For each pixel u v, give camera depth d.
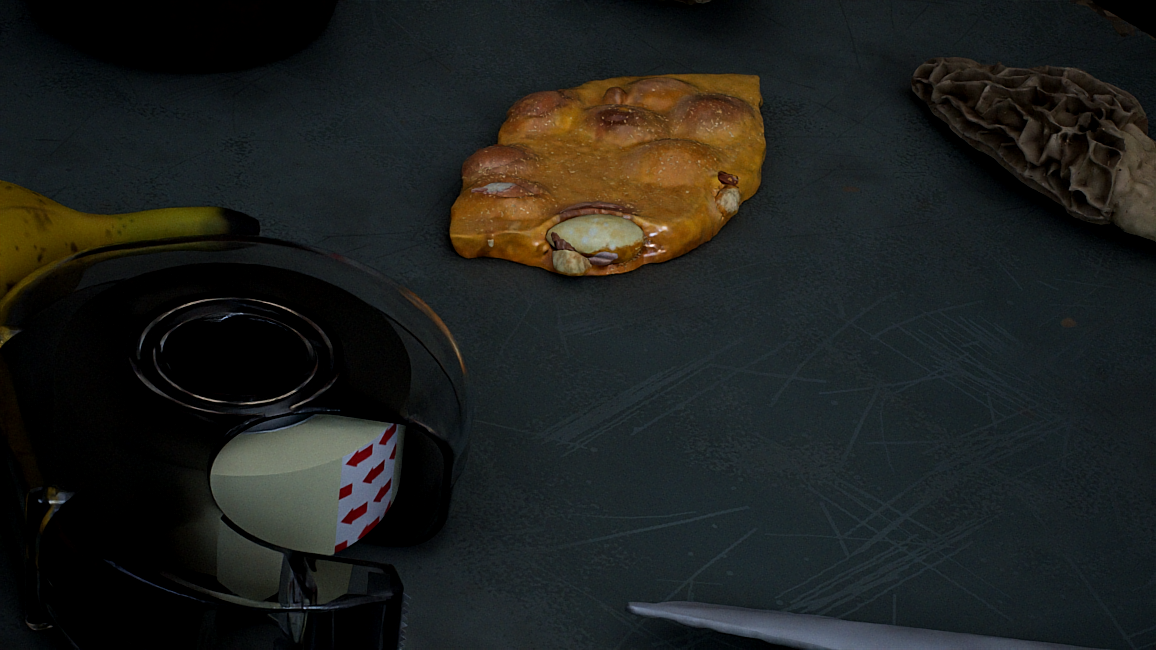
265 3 0.512
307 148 0.502
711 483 0.430
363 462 0.393
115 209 0.477
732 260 0.487
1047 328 0.480
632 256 0.477
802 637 0.390
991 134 0.521
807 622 0.394
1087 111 0.507
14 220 0.421
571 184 0.489
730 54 0.552
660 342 0.462
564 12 0.559
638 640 0.396
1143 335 0.482
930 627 0.407
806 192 0.510
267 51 0.522
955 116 0.530
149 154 0.494
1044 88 0.518
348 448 0.390
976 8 0.583
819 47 0.559
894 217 0.506
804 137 0.527
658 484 0.429
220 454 0.385
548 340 0.459
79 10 0.512
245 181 0.490
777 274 0.484
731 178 0.497
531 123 0.504
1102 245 0.506
